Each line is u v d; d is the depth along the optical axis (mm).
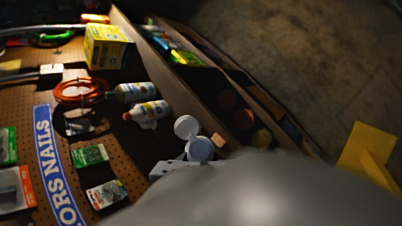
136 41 620
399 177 472
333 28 762
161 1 1728
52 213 205
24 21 475
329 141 914
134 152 511
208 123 449
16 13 429
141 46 599
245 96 781
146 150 546
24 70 373
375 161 546
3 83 260
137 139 558
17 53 371
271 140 688
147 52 577
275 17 1010
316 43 871
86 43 566
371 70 640
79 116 463
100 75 674
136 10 1150
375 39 565
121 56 628
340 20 711
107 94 420
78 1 945
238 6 1169
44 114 361
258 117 756
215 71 841
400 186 447
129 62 680
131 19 1190
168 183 91
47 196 224
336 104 856
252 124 707
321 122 943
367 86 681
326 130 924
